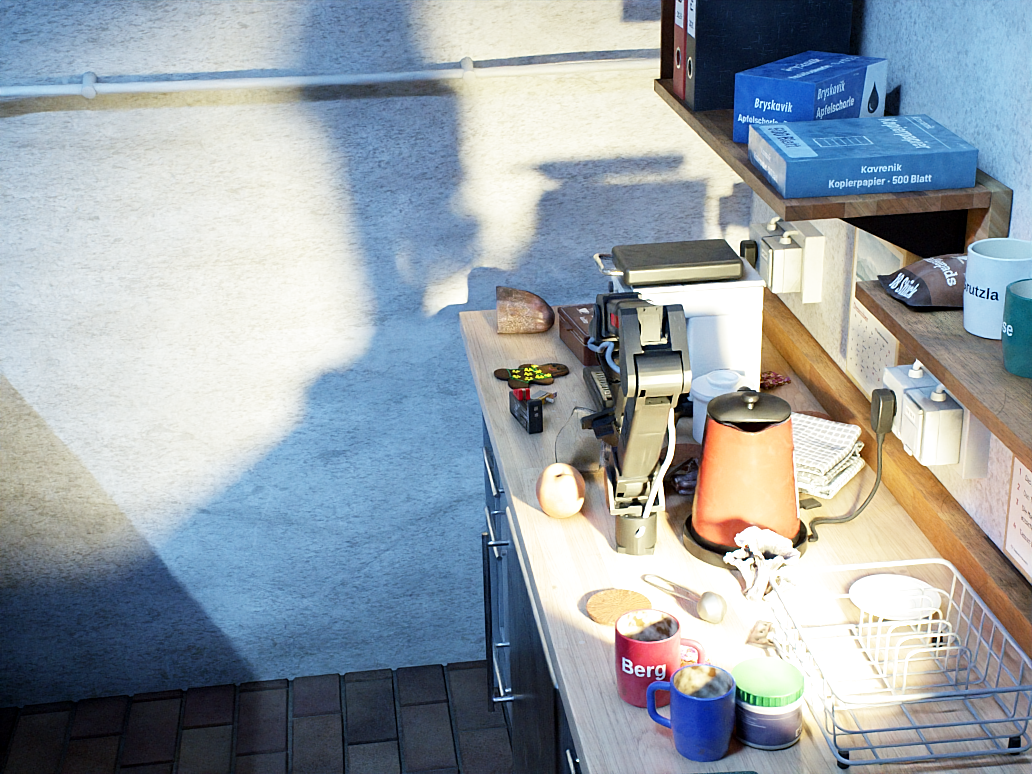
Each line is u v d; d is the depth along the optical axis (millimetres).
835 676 2015
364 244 3287
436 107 3118
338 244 3280
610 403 2739
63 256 3213
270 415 3457
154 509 3508
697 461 2528
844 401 2683
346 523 3571
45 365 3329
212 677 3682
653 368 2073
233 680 3692
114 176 3129
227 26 2956
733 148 2325
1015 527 2071
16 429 3390
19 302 3254
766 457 2223
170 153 3112
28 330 3287
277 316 3351
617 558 2309
